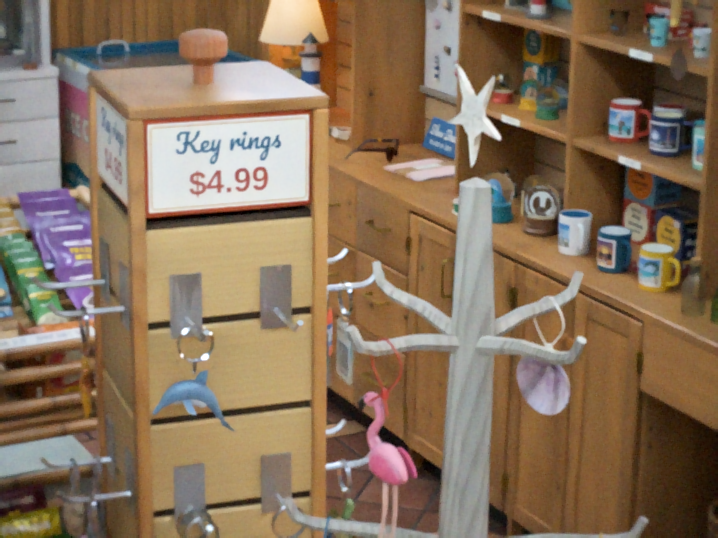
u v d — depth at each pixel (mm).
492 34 4652
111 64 6560
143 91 1279
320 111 1274
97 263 1395
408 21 5230
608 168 4293
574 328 4034
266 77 1340
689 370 3660
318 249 1305
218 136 1256
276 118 1268
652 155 4048
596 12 4151
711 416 3610
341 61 5803
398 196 4721
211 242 1276
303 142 1281
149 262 1262
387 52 5222
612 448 3963
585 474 4076
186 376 1298
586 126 4225
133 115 1223
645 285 3909
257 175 1275
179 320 1281
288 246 1299
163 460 1311
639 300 3848
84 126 6244
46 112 6229
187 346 1292
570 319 4044
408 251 4703
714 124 3732
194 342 1293
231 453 1330
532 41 4622
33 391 3180
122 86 1298
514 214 4549
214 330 1296
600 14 4158
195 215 1410
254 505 1352
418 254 4670
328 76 5834
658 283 3895
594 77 4198
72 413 3227
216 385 1309
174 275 1270
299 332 1322
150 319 1275
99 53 6515
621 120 4152
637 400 3848
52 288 1353
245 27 6498
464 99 970
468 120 970
